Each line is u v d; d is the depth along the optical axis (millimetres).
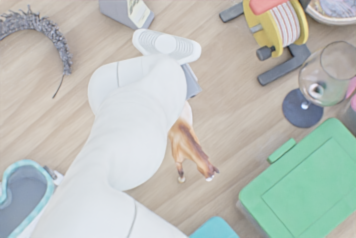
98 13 1149
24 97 1104
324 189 987
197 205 1067
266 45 1057
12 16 1104
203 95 1117
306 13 1164
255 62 1136
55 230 393
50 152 1081
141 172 551
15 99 1103
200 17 1155
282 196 982
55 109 1101
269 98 1120
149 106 604
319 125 1016
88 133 1092
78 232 386
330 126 1015
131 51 1133
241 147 1095
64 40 1091
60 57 1125
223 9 1160
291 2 1037
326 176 992
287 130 1106
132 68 695
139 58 707
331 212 980
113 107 593
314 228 973
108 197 410
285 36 1045
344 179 992
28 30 1136
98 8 1152
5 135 1086
